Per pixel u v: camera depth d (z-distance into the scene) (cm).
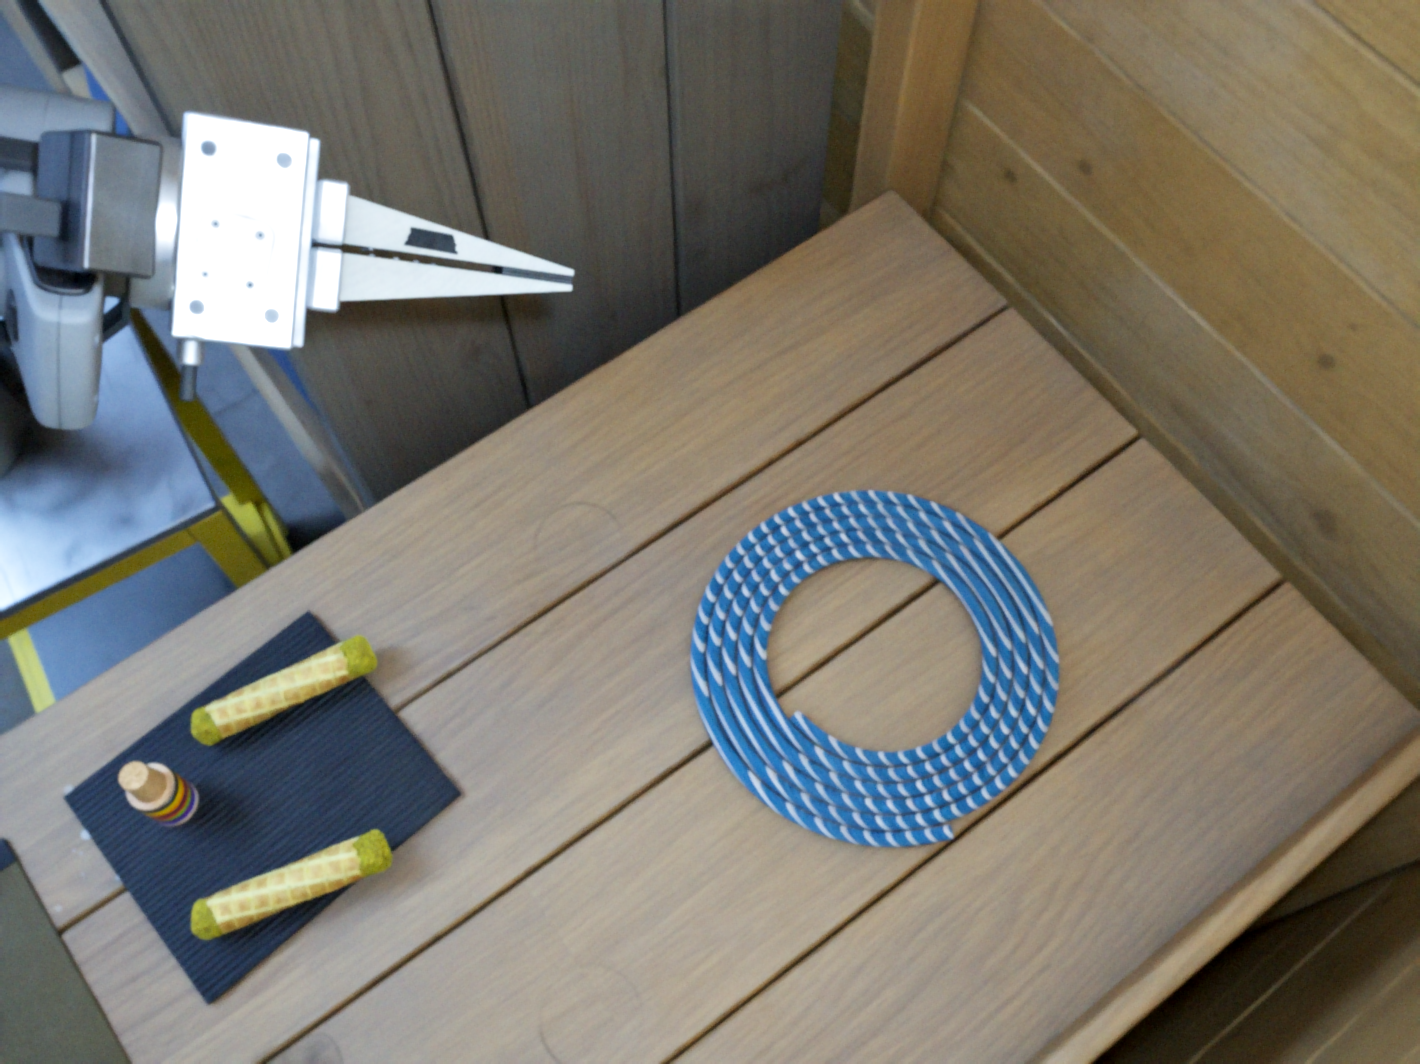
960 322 105.4
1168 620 94.4
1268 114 83.8
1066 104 99.7
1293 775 89.4
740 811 88.7
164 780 84.6
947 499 98.6
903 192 117.1
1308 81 79.8
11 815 89.0
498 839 88.1
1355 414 92.4
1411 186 77.8
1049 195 107.8
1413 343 84.4
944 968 84.3
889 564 96.4
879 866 87.1
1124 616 94.5
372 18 75.2
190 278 51.9
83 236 39.1
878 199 110.7
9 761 90.6
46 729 91.6
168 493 119.7
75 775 90.1
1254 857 87.1
